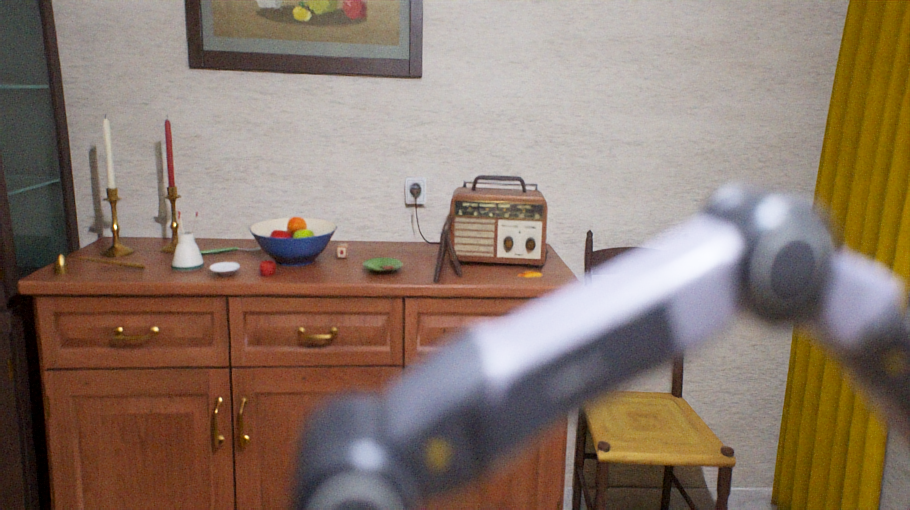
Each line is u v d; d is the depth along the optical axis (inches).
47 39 78.86
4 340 71.79
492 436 17.87
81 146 83.74
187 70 82.73
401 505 17.41
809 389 87.82
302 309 70.46
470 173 87.64
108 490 73.08
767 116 88.84
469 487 18.19
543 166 88.13
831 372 83.88
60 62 81.68
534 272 75.12
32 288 67.60
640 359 18.50
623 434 80.83
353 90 84.49
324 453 17.33
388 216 88.06
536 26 84.45
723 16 85.83
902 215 72.26
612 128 87.74
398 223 88.34
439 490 18.01
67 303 68.67
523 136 87.14
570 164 88.32
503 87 85.69
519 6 83.82
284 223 81.22
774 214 18.08
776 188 90.92
